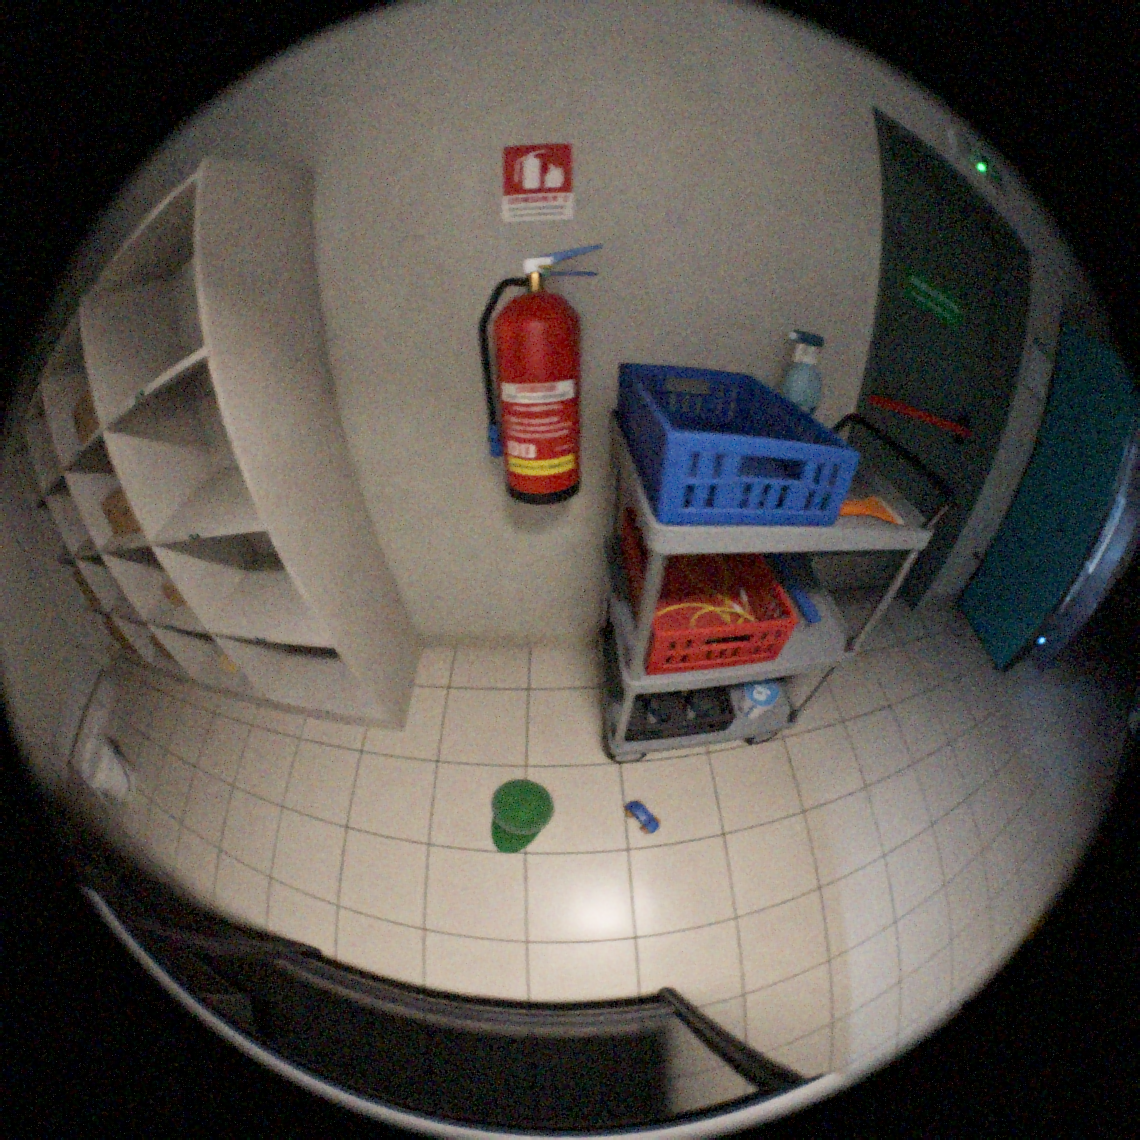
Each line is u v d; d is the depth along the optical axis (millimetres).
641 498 522
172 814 623
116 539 588
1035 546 862
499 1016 361
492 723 1226
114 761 526
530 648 1476
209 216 183
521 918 718
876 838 753
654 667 719
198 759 875
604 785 1060
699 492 470
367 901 683
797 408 556
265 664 1102
